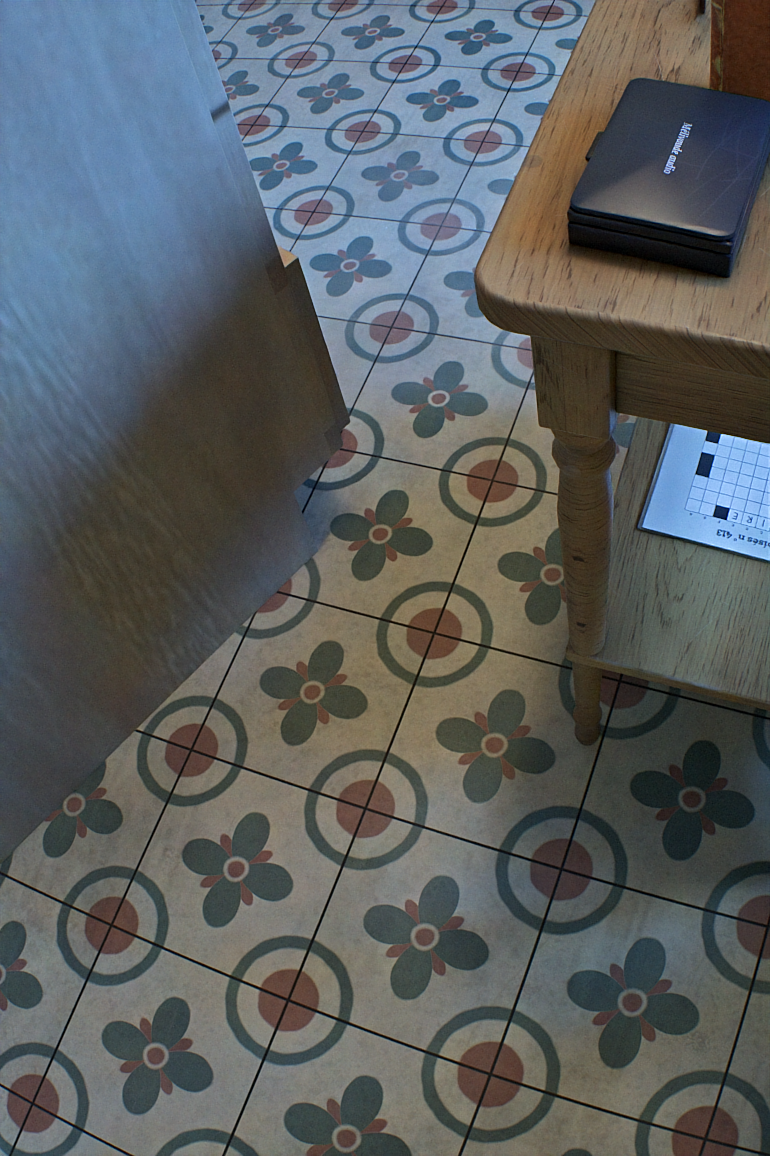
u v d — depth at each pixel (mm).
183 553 1000
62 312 739
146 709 1095
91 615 949
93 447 838
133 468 886
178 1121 878
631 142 480
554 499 1150
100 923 995
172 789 1058
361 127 1579
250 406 955
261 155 1589
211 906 985
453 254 1383
